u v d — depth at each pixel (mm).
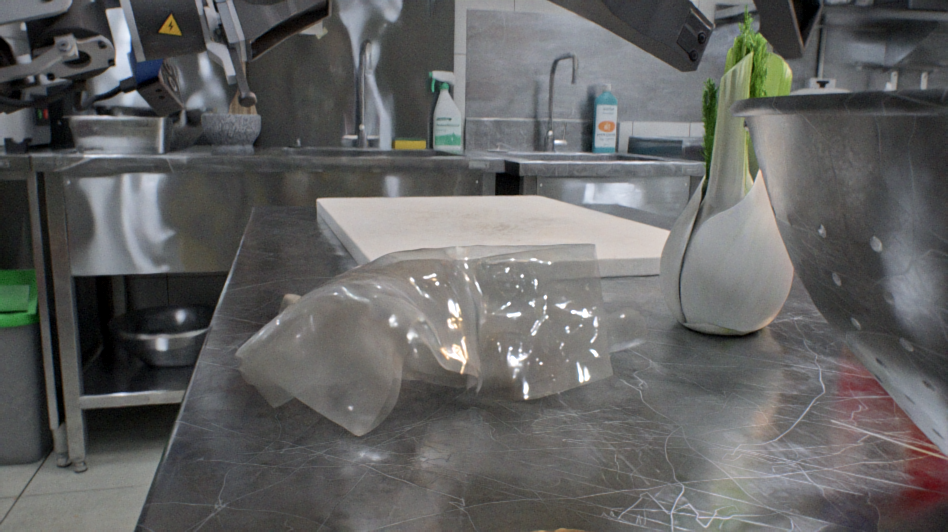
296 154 2531
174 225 1972
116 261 1956
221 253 2014
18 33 2061
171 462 251
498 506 226
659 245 622
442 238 638
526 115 2837
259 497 229
